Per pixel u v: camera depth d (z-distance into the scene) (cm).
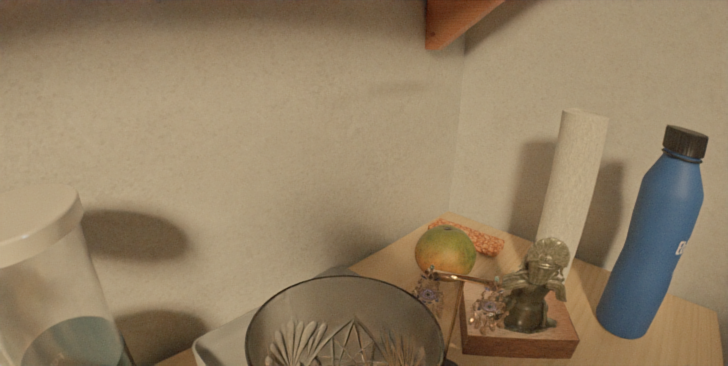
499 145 56.2
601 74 41.3
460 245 40.7
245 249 35.5
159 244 28.4
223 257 33.8
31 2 16.0
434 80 51.7
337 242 45.8
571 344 28.9
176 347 32.0
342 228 45.8
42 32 17.3
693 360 25.5
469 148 60.5
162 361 29.3
